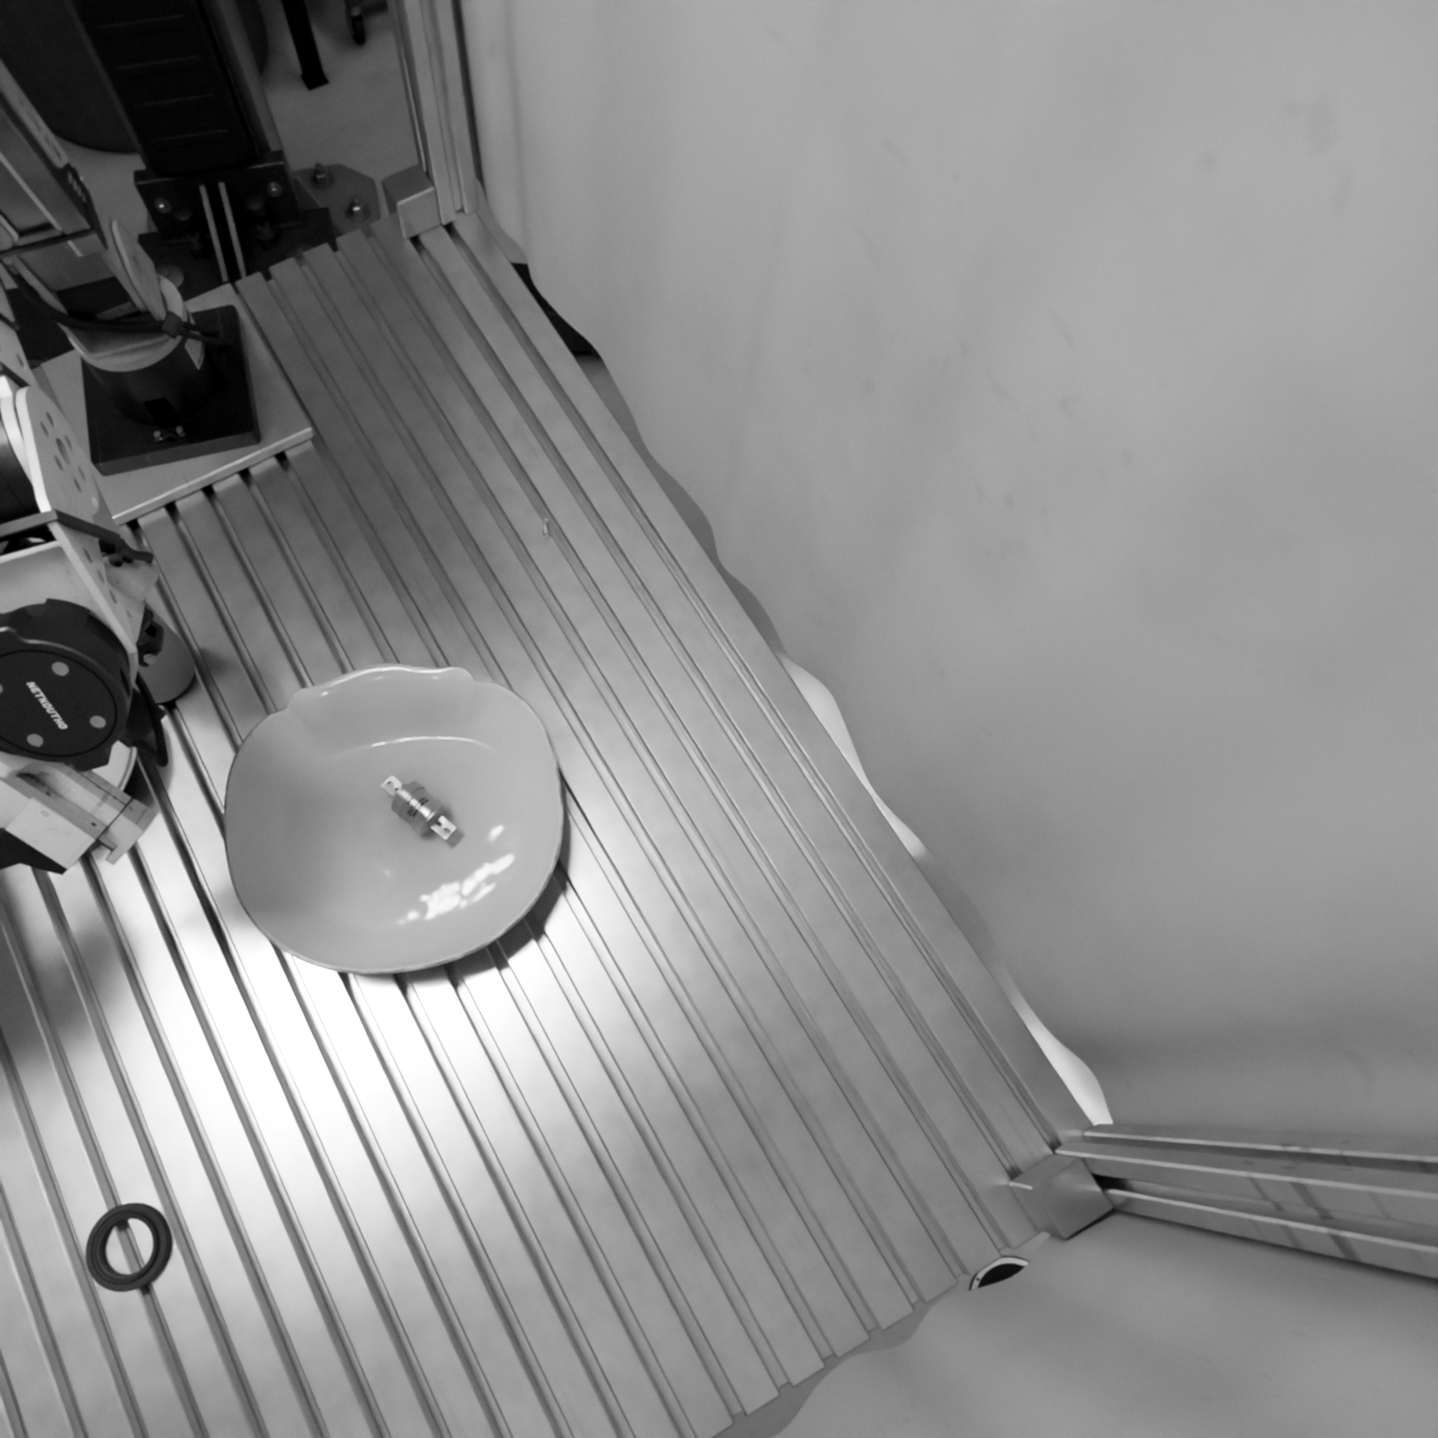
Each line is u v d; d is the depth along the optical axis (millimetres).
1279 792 369
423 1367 583
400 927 656
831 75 391
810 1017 640
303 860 672
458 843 673
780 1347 582
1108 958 523
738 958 651
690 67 477
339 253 851
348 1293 596
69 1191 618
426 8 689
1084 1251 548
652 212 586
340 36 1941
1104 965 529
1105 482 363
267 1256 604
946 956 648
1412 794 316
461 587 738
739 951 652
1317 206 255
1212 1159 462
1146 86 286
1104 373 347
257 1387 582
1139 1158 515
